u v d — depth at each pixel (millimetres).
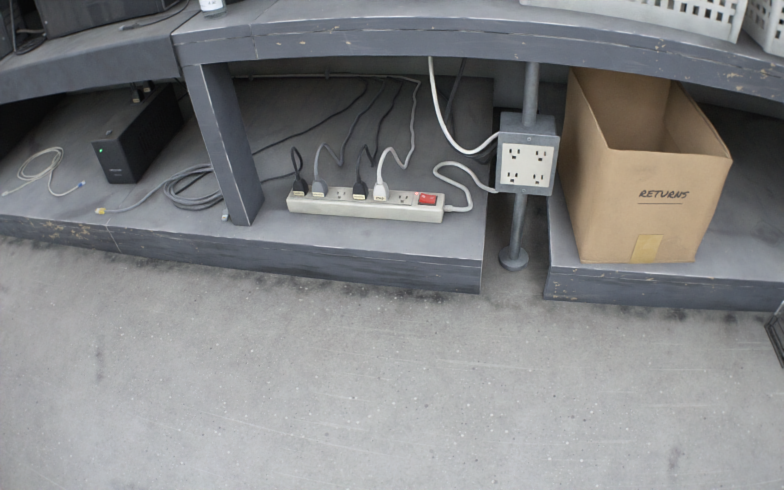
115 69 743
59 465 686
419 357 831
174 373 835
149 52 710
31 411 766
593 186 742
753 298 772
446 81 1331
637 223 745
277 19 656
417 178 1026
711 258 792
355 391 793
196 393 803
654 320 825
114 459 704
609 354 789
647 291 821
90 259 1078
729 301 792
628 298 843
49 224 1079
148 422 760
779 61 511
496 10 613
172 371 839
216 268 1022
